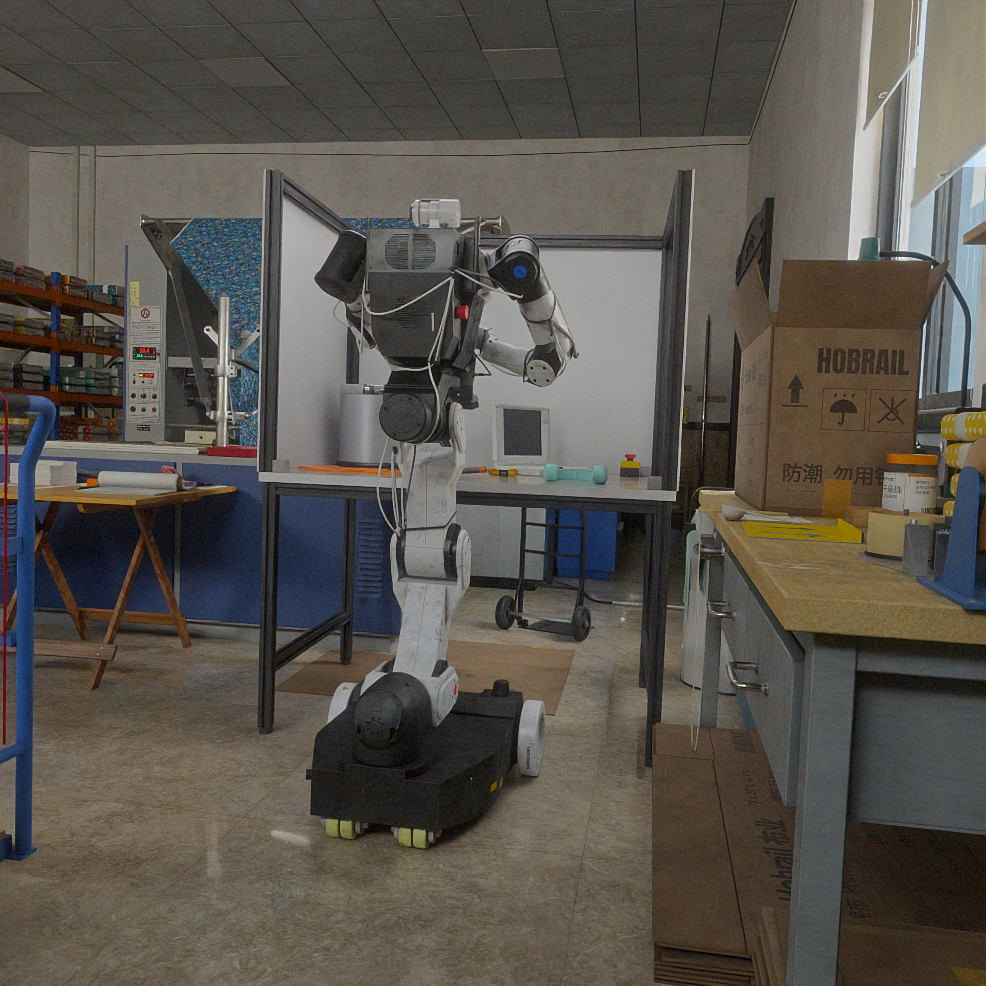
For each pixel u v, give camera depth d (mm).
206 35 7082
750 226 7824
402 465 2312
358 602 3725
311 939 1662
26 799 1661
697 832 1689
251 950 1620
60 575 3602
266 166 9778
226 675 3352
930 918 1413
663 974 1324
